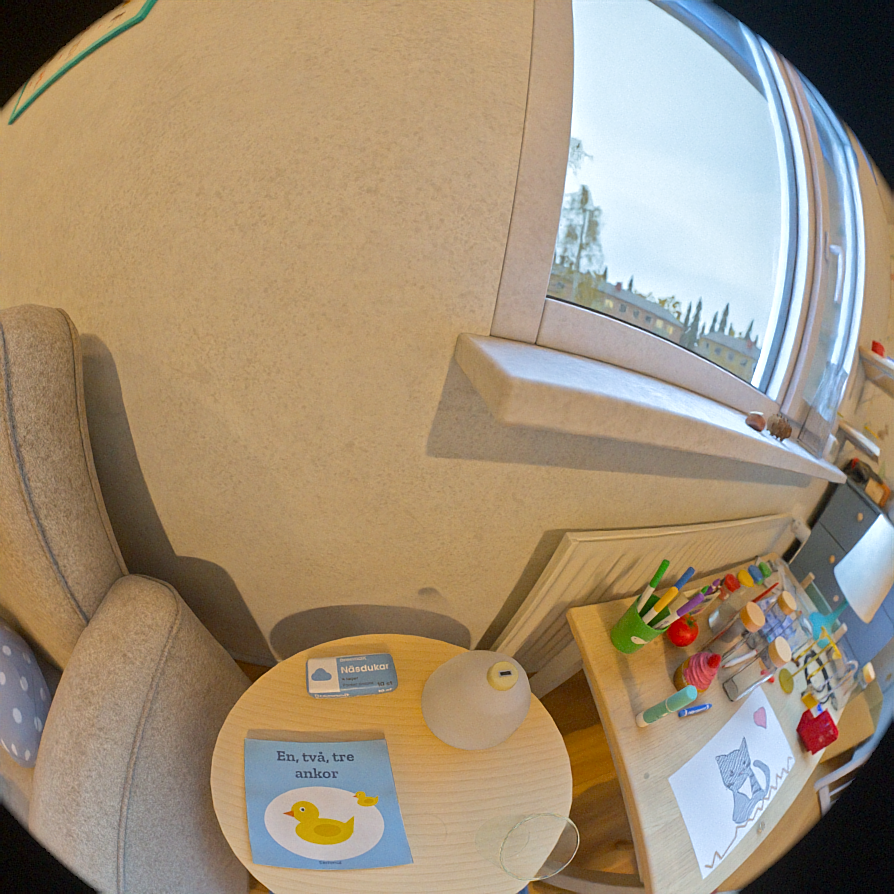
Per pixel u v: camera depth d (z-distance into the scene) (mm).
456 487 367
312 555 420
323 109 146
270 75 110
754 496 459
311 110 145
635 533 372
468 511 389
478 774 207
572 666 388
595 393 158
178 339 249
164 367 261
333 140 168
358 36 93
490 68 122
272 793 151
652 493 403
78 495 188
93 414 274
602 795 367
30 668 108
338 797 164
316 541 404
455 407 313
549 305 260
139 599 222
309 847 107
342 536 401
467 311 263
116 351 240
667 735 196
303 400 299
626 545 367
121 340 235
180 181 160
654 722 218
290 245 219
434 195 204
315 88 130
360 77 128
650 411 164
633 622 305
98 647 155
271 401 296
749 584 358
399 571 446
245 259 219
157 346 248
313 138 164
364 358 281
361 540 406
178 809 101
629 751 193
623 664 304
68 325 155
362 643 342
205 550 412
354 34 90
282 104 136
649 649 319
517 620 455
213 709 256
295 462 336
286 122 149
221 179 171
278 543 405
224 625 549
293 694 265
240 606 500
